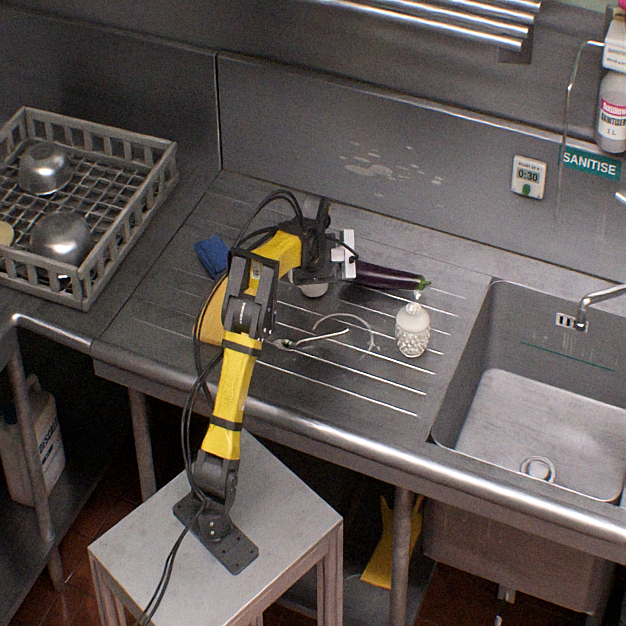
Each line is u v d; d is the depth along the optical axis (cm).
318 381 247.6
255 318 214.8
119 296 268.6
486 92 262.5
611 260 265.8
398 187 282.1
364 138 279.3
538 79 255.1
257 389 245.7
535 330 272.8
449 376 248.0
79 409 343.8
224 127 296.2
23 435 288.2
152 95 301.0
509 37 215.3
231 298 217.0
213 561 218.5
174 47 290.2
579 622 310.0
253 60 283.9
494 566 243.9
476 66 260.3
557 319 268.2
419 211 283.0
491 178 269.3
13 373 277.3
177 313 264.0
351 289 268.8
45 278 273.8
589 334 266.5
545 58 251.7
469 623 311.1
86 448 332.6
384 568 282.9
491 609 314.1
